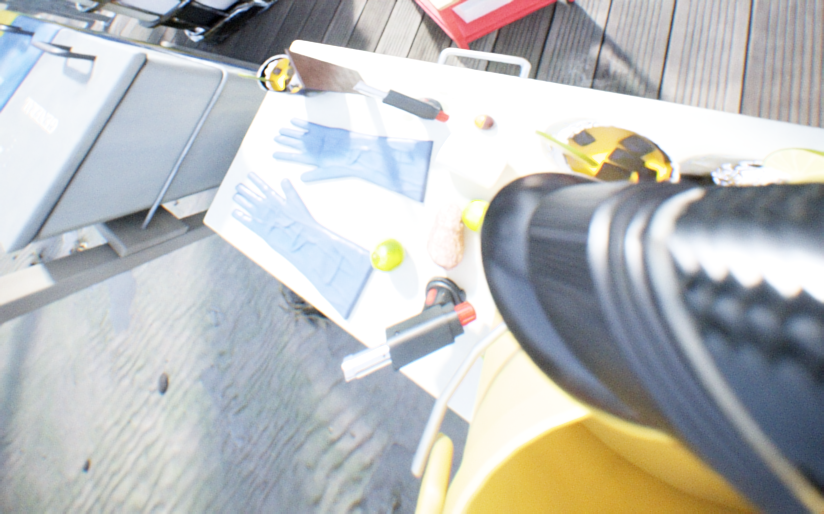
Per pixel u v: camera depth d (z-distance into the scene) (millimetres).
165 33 1753
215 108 538
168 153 481
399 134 388
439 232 297
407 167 363
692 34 708
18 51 597
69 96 424
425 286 305
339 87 341
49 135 403
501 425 96
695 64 684
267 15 1425
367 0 1193
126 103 405
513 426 92
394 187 357
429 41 997
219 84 531
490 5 749
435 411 115
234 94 569
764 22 663
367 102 427
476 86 371
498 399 113
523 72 362
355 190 384
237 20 1501
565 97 326
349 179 393
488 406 116
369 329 317
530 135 326
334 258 355
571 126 241
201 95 505
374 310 322
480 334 279
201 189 563
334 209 385
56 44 472
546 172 53
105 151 398
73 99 415
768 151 249
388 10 1122
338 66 395
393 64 434
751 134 257
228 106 564
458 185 336
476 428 114
